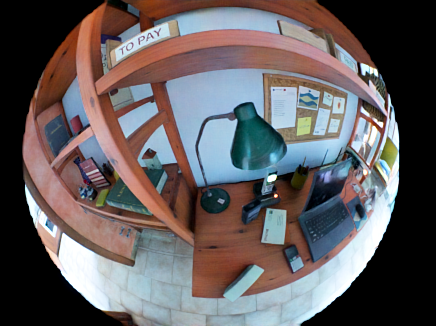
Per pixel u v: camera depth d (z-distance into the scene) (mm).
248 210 365
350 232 171
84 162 351
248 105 191
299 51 65
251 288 204
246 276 184
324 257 178
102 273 445
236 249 349
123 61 74
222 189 580
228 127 456
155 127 291
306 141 469
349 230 177
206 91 371
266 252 309
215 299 464
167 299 438
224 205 501
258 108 404
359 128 369
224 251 350
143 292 448
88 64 55
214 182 649
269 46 71
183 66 150
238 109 199
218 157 545
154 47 72
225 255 336
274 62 153
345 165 274
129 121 423
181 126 451
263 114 418
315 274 350
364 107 207
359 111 261
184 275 692
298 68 168
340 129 405
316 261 187
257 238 366
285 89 334
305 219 346
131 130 450
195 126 453
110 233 650
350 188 343
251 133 198
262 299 374
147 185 209
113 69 76
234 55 117
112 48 66
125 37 189
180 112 416
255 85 352
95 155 530
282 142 194
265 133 192
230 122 443
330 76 123
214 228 438
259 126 195
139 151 216
